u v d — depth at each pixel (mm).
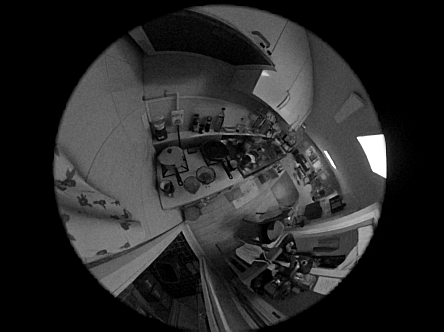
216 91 418
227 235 973
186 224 922
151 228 172
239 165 720
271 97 335
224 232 996
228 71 265
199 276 378
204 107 521
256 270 167
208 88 374
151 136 445
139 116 214
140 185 224
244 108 668
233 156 766
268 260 212
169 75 168
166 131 492
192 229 906
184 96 356
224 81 347
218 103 532
